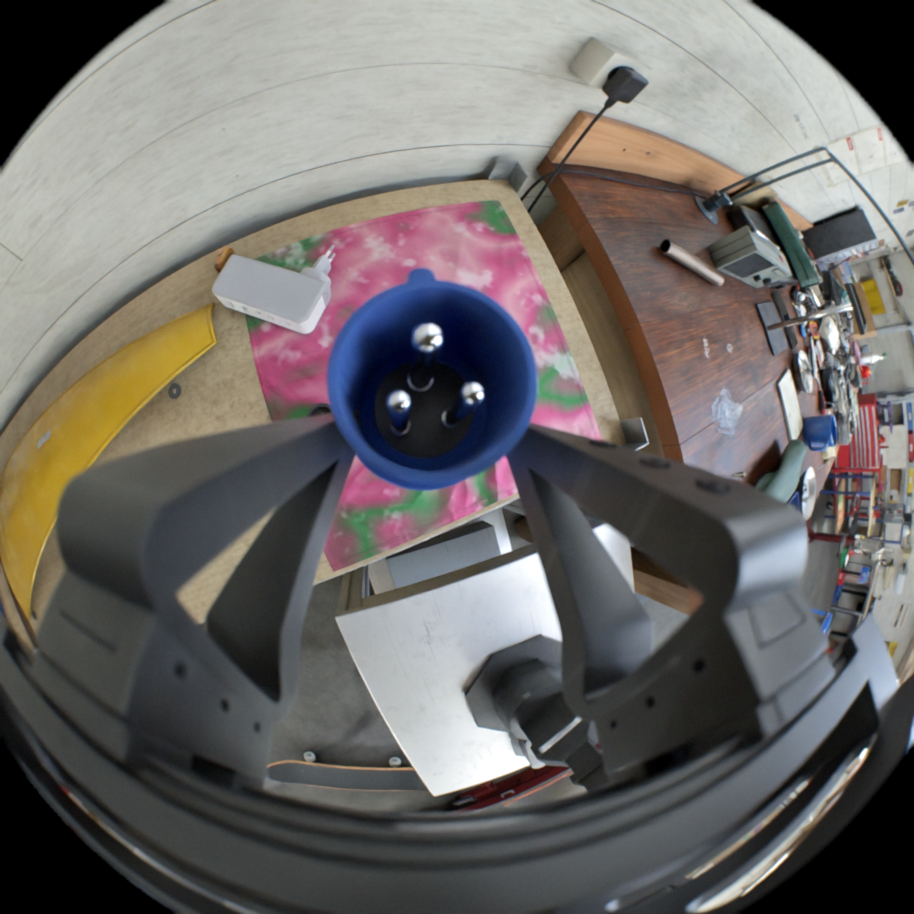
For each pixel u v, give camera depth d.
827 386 0.606
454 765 0.466
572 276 0.595
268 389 0.336
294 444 0.054
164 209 0.206
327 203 0.365
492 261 0.400
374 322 0.077
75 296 0.195
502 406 0.094
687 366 0.430
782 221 0.442
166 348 0.276
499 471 0.396
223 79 0.094
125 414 0.261
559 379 0.417
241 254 0.323
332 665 1.138
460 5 0.090
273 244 0.334
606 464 0.053
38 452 0.187
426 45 0.144
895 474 1.682
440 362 0.109
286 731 1.064
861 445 1.697
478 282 0.394
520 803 1.152
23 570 0.167
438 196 0.385
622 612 0.060
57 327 0.201
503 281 0.402
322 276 0.315
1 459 0.173
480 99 0.245
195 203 0.232
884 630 1.536
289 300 0.301
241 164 0.220
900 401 1.412
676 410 0.420
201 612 0.307
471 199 0.396
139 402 0.270
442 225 0.385
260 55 0.089
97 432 0.241
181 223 0.247
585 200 0.397
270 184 0.277
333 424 0.073
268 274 0.295
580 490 0.061
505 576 0.491
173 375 0.289
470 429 0.110
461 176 0.406
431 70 0.184
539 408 0.410
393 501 0.368
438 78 0.198
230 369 0.325
